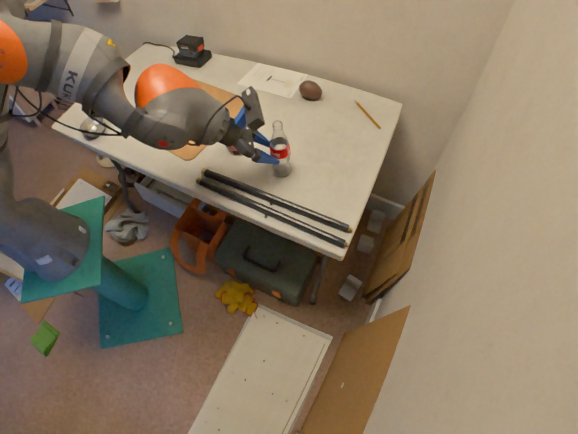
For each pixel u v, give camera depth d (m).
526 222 0.299
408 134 1.101
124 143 0.903
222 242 1.307
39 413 1.054
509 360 0.229
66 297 1.360
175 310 1.330
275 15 0.930
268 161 0.722
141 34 1.253
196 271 1.357
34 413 1.051
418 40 0.792
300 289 1.200
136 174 1.746
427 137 1.068
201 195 0.796
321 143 0.874
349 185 0.799
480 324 0.319
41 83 0.392
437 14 0.701
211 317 1.328
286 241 1.305
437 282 0.569
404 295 0.827
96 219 0.914
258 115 0.591
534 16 0.417
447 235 0.630
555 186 0.256
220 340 1.276
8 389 1.093
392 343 0.686
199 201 1.359
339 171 0.822
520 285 0.265
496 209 0.403
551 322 0.194
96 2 1.122
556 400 0.150
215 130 0.606
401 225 1.251
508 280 0.295
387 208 1.510
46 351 1.205
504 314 0.274
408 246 1.030
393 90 0.979
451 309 0.434
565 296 0.189
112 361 1.210
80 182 1.713
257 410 1.109
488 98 0.630
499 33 0.653
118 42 1.363
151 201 1.611
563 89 0.279
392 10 0.753
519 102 0.421
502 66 0.570
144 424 1.077
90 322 1.299
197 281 1.415
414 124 1.051
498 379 0.231
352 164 0.834
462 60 0.772
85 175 1.761
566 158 0.247
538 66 0.367
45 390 1.113
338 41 0.919
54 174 1.787
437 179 1.007
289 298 1.249
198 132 0.591
